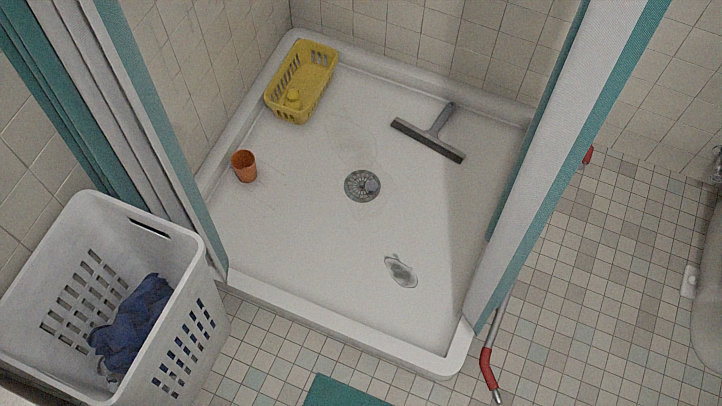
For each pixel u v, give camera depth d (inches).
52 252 48.05
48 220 48.54
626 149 75.19
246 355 64.45
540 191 36.17
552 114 31.18
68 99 38.94
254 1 68.63
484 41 69.71
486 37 69.06
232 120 73.95
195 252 50.23
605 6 24.43
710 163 71.14
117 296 63.72
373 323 65.52
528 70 70.78
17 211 44.71
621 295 67.90
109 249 55.43
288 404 62.32
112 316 59.74
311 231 70.17
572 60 27.86
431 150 75.16
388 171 73.78
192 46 59.71
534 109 75.27
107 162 45.60
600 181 74.33
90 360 58.59
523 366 64.35
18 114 41.33
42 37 34.61
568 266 69.37
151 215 48.03
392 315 65.94
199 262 46.82
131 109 39.13
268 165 73.93
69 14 31.04
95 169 47.75
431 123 76.91
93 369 59.65
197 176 70.49
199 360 58.24
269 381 63.30
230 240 69.54
